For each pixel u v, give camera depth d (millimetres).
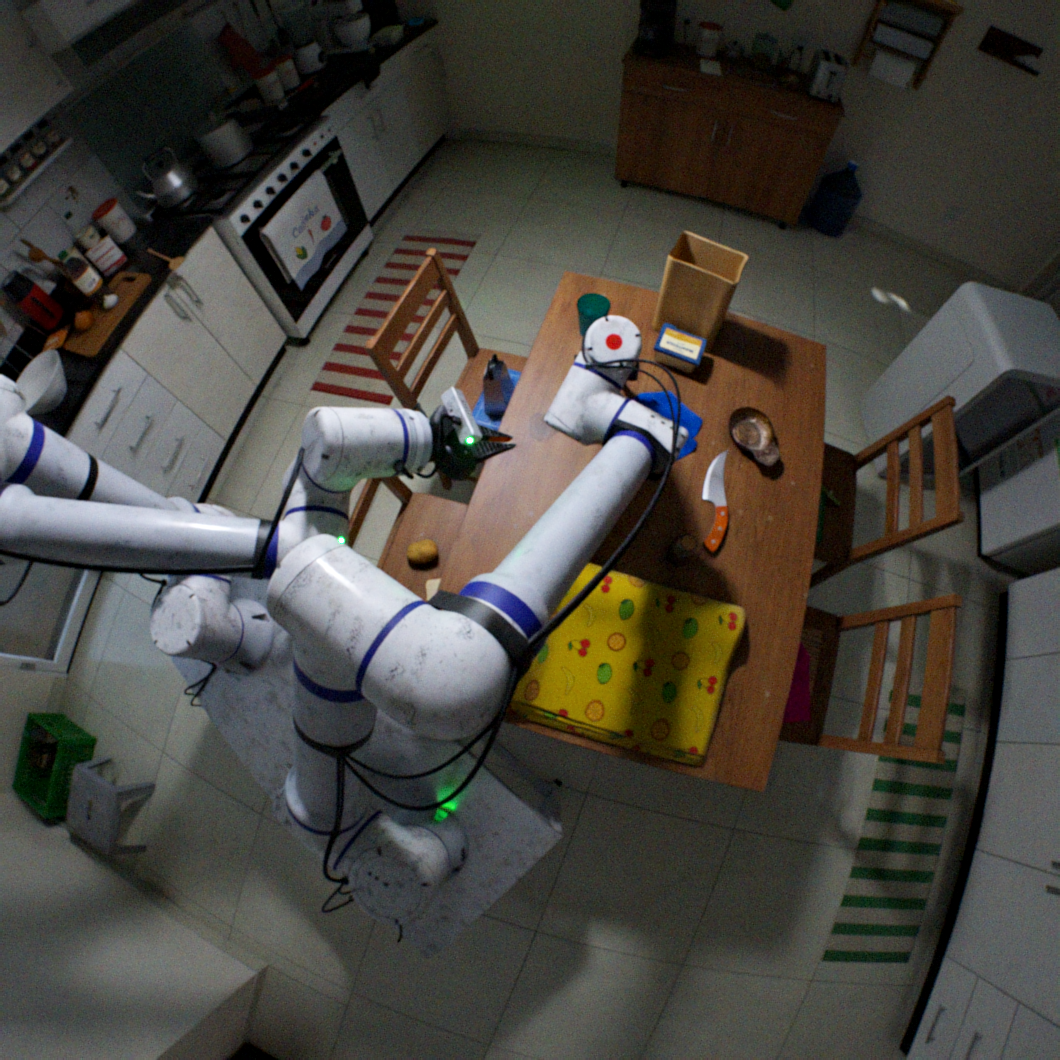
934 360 1379
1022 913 925
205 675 1132
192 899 1454
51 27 635
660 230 2369
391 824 825
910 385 1540
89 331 1208
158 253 1307
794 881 1407
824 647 1248
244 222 1457
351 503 1948
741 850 1466
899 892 1332
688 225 2380
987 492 1674
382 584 487
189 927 1352
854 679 1623
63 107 968
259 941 1405
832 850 1428
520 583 528
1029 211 1687
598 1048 1242
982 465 1736
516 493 1100
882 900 1331
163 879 1477
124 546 517
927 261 2305
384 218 2520
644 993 1312
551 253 2331
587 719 935
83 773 1418
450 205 2517
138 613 1848
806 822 1475
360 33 1708
